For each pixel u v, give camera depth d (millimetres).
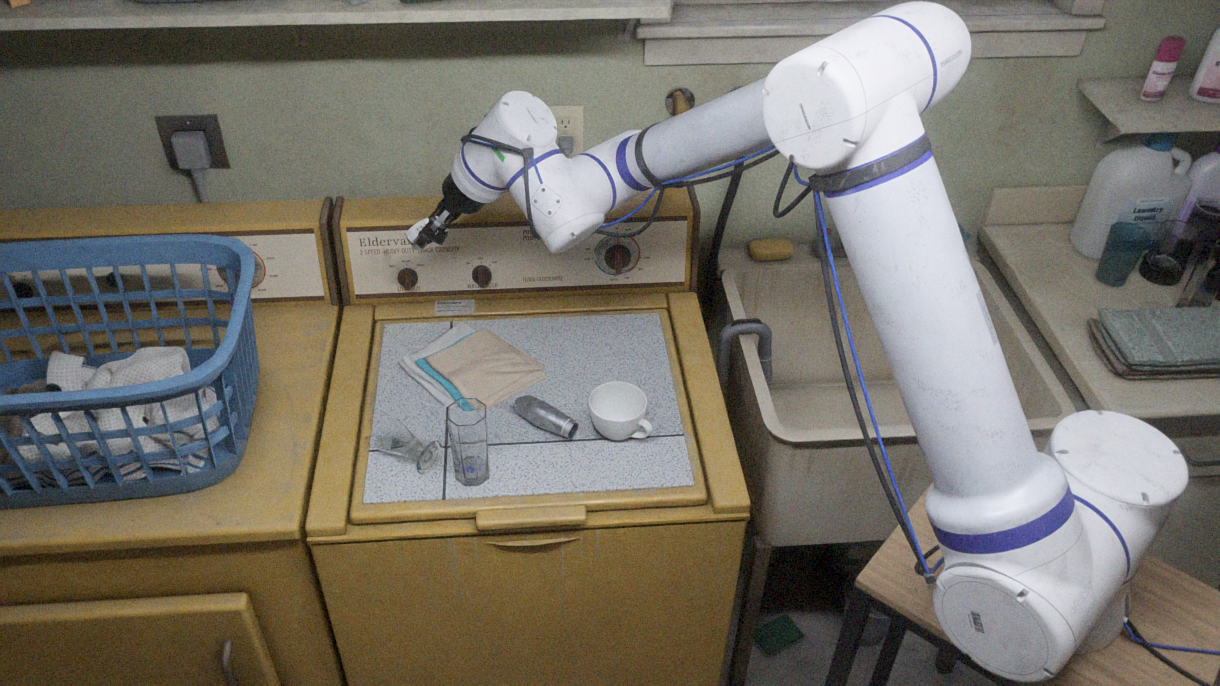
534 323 1879
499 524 1522
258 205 1878
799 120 1008
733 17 1877
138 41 1800
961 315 1042
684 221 1897
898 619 1410
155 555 1538
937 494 1147
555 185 1462
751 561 2049
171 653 1646
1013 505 1077
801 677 2360
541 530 1555
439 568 1594
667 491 1572
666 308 1937
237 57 1834
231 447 1552
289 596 1632
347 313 1901
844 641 1514
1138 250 2103
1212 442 1844
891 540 1476
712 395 1744
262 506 1539
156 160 1955
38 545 1484
